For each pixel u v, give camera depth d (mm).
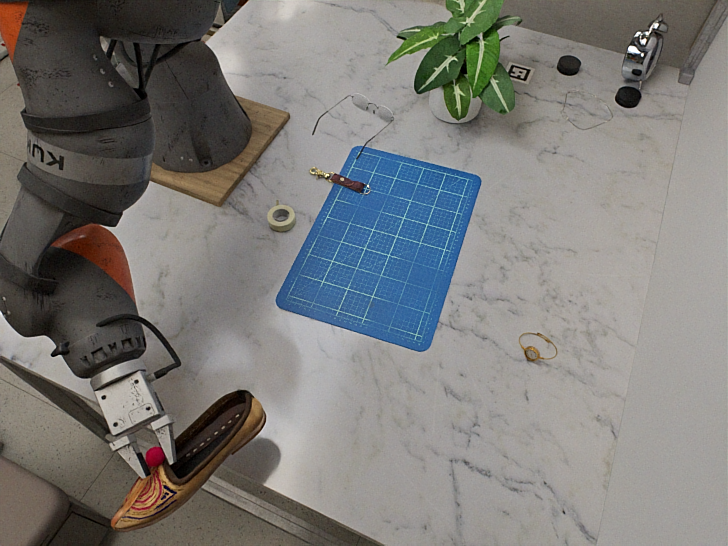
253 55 1429
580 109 1333
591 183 1201
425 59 1128
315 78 1382
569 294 1044
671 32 1738
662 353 838
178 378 941
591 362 968
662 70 1420
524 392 936
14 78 2703
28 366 949
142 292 1033
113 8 551
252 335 987
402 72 1400
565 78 1396
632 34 1793
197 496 1658
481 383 944
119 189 647
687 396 689
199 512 1634
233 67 1401
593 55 1450
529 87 1375
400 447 882
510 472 863
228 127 1161
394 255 1085
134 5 552
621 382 948
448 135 1277
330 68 1405
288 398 924
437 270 1067
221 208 1147
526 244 1108
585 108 1335
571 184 1198
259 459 869
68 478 1681
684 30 1718
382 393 931
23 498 1274
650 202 1173
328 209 1147
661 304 935
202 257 1079
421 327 999
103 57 622
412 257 1083
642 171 1223
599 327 1006
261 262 1074
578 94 1363
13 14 541
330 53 1438
